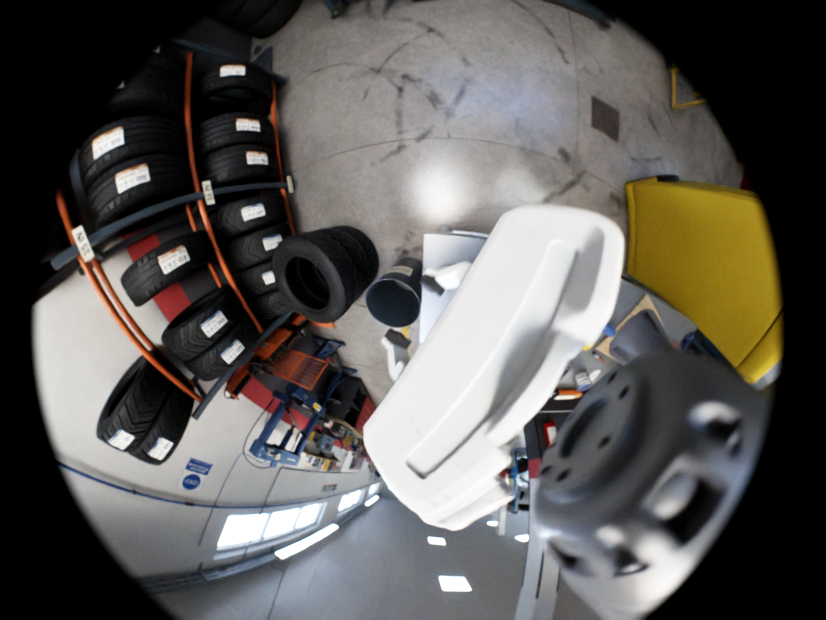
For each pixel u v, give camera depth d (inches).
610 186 14.06
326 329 81.28
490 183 27.93
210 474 19.81
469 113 16.91
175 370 16.42
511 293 2.52
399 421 3.16
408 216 38.55
